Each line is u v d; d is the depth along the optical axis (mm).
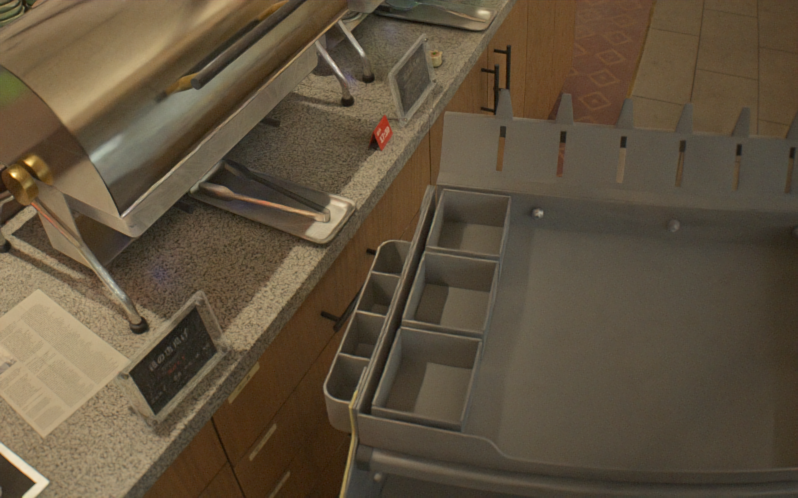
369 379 657
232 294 1013
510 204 844
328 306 1132
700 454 534
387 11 1597
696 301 707
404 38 1608
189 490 869
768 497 468
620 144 845
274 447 1063
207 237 1130
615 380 647
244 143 1345
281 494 1126
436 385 691
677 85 2645
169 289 1037
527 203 861
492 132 895
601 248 818
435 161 1452
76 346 953
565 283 782
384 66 1515
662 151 806
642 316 711
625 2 3312
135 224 962
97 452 790
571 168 852
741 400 571
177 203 1104
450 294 800
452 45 1549
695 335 666
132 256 1111
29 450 795
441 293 804
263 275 1040
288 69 1232
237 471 974
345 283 1173
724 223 759
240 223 1149
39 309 1025
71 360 930
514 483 578
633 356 667
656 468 539
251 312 978
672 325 688
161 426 821
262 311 977
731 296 696
